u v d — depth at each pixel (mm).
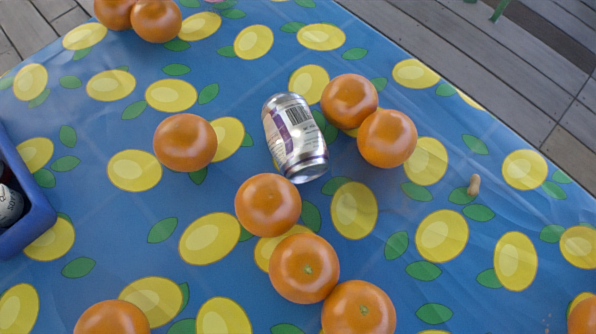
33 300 389
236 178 463
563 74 1511
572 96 1466
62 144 477
